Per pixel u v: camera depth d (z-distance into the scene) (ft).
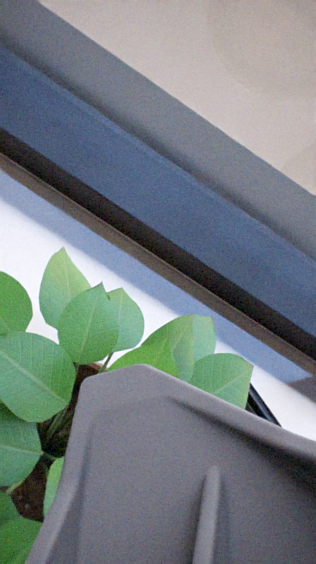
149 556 0.364
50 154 2.031
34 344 1.278
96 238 2.148
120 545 0.374
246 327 2.234
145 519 0.380
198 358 1.595
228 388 1.472
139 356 1.255
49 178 2.109
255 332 2.239
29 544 1.351
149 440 0.419
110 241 2.159
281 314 2.145
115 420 0.439
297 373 2.255
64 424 1.670
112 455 0.420
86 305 1.401
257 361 2.224
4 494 1.371
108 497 0.399
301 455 0.361
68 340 1.383
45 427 1.743
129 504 0.391
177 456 0.403
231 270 2.125
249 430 0.392
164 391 0.442
